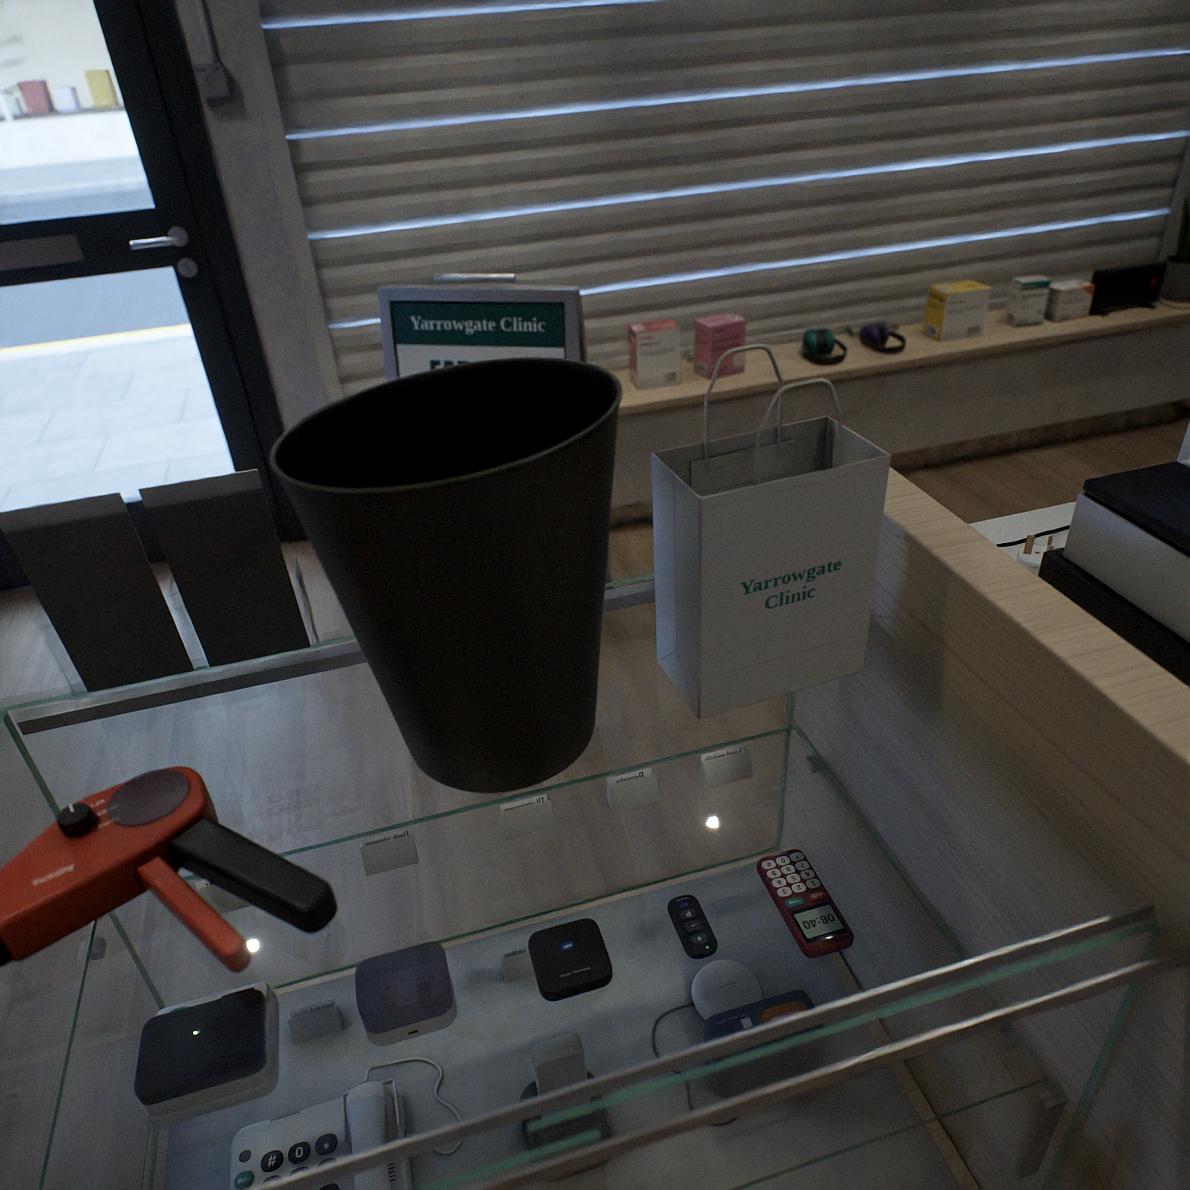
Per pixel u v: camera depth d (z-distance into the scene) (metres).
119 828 0.690
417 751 0.752
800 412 3.002
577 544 0.663
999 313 3.311
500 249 2.773
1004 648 0.749
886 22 2.759
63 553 0.803
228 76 2.413
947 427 3.200
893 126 2.917
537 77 2.577
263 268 2.674
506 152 2.648
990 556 0.809
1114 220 3.305
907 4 2.747
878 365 2.957
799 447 0.820
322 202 2.582
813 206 2.976
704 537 0.716
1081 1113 0.775
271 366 2.822
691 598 0.762
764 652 0.802
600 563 0.709
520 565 0.630
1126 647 0.691
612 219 2.814
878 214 3.046
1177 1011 0.643
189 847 0.678
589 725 0.782
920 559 0.842
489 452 0.788
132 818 0.698
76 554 0.807
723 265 2.989
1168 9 2.978
